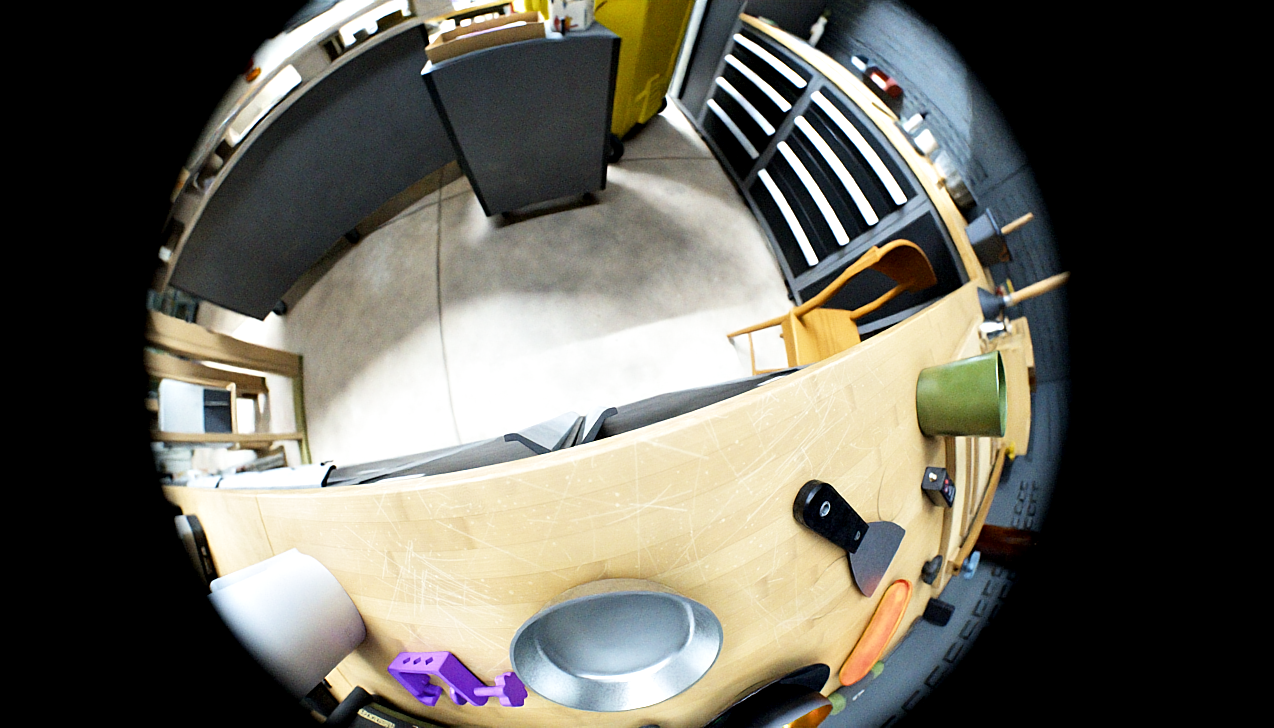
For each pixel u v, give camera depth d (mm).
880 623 93
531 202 1058
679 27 727
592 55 465
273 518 87
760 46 600
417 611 98
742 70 775
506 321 1099
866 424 146
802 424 141
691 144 1419
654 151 1368
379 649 80
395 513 111
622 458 130
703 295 1197
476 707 78
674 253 1226
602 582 100
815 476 136
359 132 570
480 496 120
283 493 101
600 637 98
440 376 1031
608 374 1094
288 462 820
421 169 973
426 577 105
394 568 103
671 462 132
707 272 1222
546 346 1094
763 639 109
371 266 1092
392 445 950
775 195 1041
